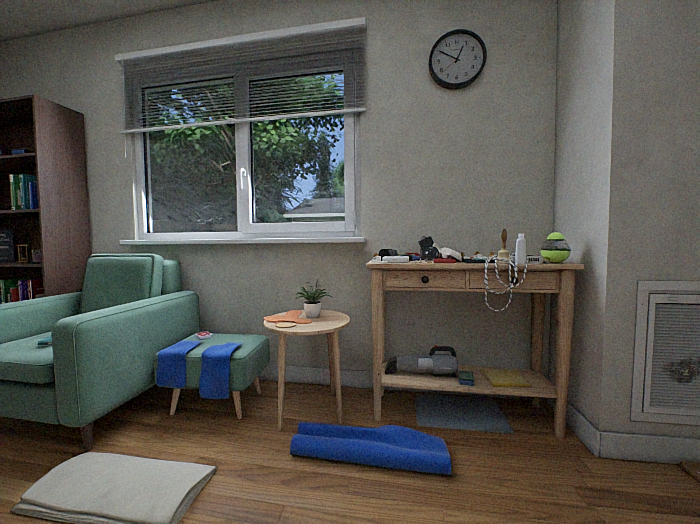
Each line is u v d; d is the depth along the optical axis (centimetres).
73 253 203.7
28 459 124.2
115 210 211.6
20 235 224.2
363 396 175.6
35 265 188.5
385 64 172.9
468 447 130.8
